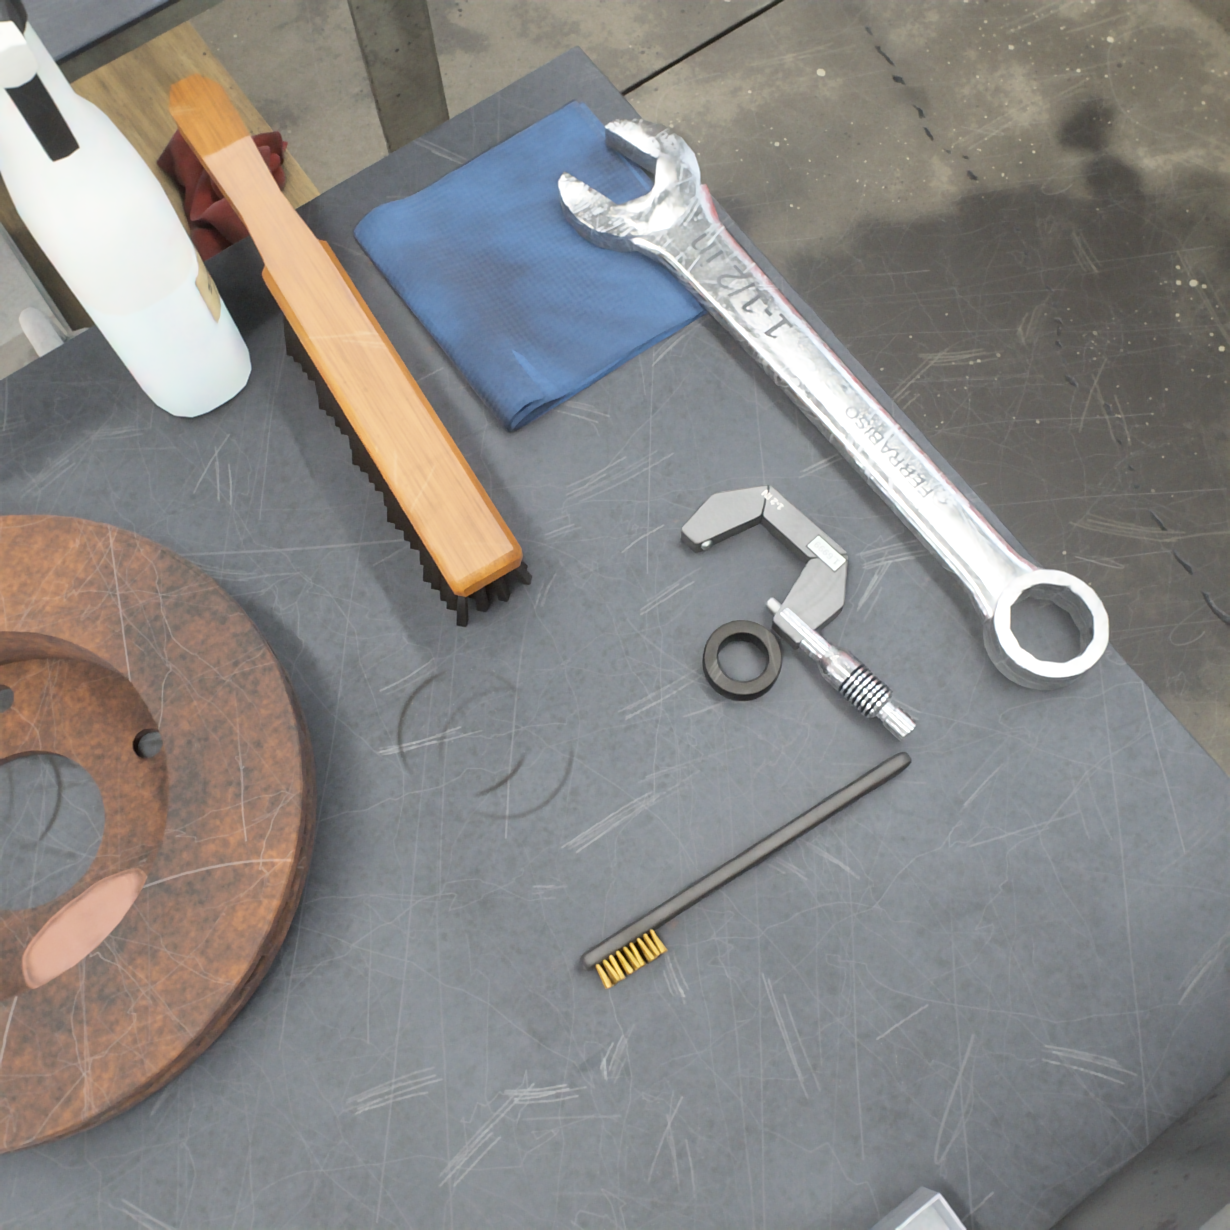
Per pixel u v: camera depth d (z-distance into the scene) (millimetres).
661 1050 592
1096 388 1583
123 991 554
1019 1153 575
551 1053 592
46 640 619
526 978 603
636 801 630
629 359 712
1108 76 1741
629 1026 595
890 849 621
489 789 632
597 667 653
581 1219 568
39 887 620
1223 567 1502
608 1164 576
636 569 671
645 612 663
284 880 568
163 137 1482
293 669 655
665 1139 579
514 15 1790
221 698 597
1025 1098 583
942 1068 587
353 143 1721
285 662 657
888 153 1704
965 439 1562
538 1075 589
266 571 673
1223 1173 479
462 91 1747
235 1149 580
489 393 693
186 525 683
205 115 690
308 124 1732
